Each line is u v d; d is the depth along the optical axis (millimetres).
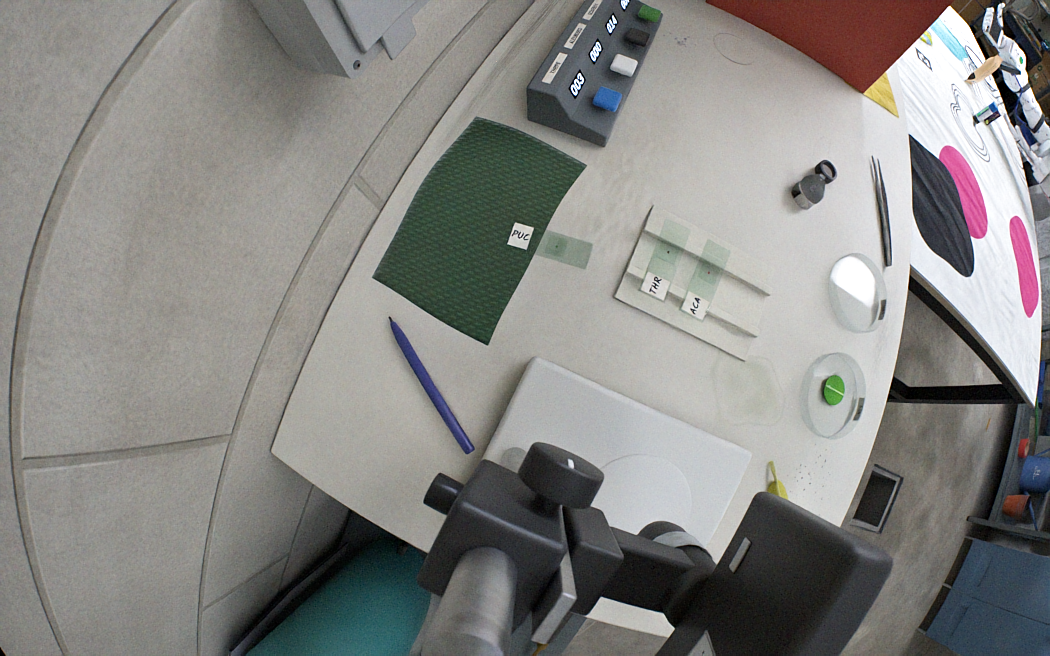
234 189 179
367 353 327
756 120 367
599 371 324
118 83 76
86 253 93
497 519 120
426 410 319
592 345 327
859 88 378
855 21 288
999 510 724
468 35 330
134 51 75
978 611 490
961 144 451
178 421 186
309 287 299
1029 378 360
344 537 623
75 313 93
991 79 529
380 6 149
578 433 296
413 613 486
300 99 193
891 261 330
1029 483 651
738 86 376
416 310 333
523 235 341
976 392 558
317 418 317
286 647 255
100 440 116
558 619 98
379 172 323
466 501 122
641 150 358
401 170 357
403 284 336
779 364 322
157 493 168
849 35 314
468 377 323
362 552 567
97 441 113
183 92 114
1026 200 439
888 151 367
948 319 433
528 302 334
